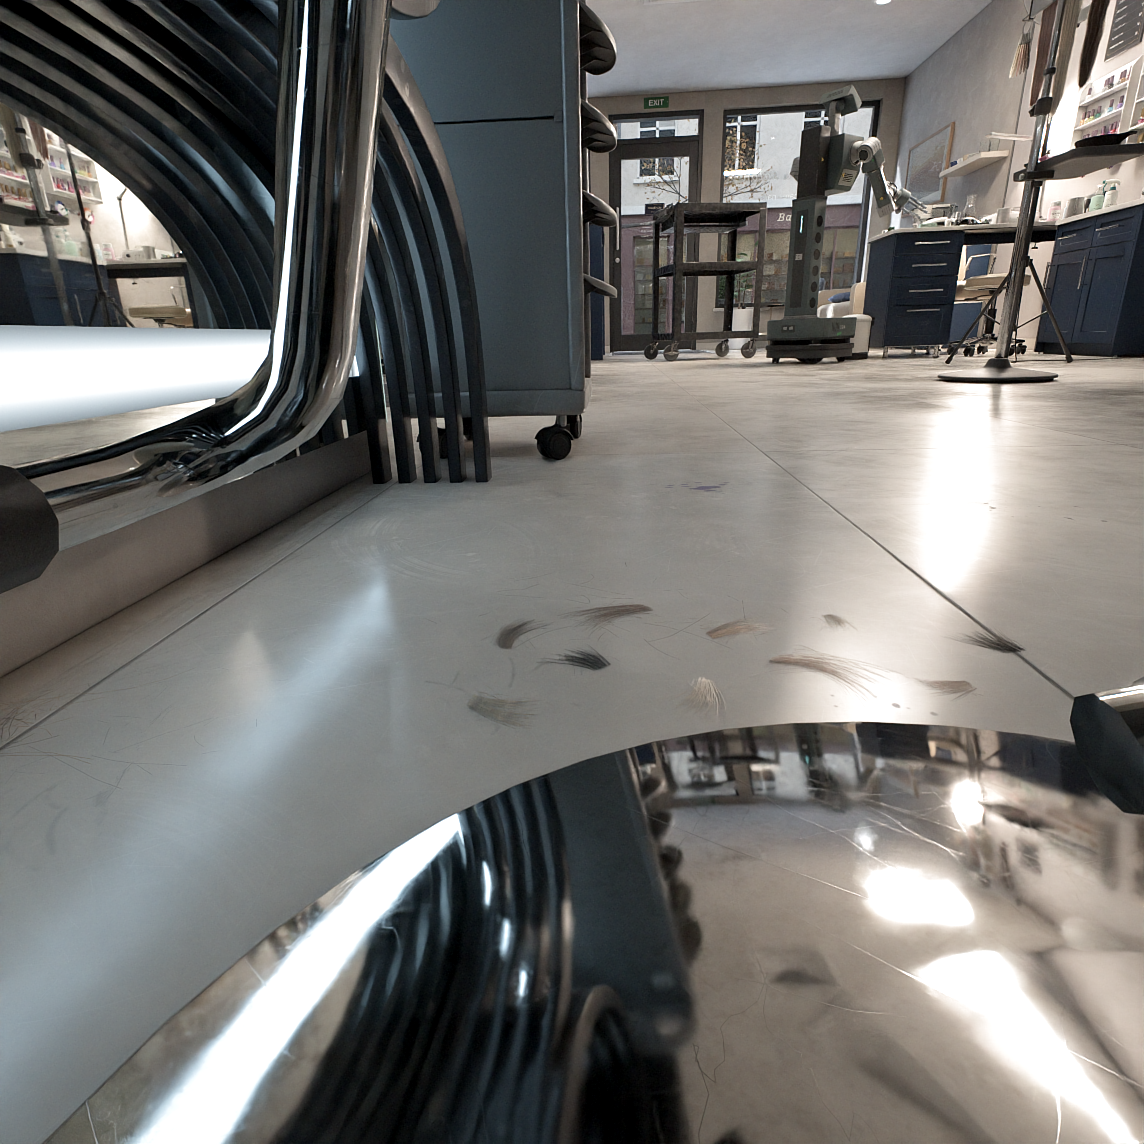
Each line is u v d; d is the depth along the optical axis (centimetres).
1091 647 45.9
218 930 25.8
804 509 82.9
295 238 16.6
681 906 22.7
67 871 29.0
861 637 48.3
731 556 66.5
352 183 16.1
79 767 36.1
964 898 22.3
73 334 48.2
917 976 19.3
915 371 318.1
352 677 44.8
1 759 37.1
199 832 31.0
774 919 21.8
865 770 30.6
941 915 21.5
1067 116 457.6
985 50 558.0
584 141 123.8
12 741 38.8
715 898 23.0
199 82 60.2
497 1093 17.3
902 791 28.7
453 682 43.7
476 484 103.0
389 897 24.9
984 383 243.9
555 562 66.3
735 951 20.7
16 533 14.6
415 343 97.1
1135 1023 17.4
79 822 32.0
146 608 57.8
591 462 117.9
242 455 20.3
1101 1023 17.4
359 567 66.6
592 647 48.0
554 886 24.4
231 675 45.6
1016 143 514.4
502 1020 19.3
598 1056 17.9
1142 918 21.3
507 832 27.8
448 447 102.9
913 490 90.6
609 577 61.8
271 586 62.1
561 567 64.8
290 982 21.7
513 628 51.5
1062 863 24.0
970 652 45.6
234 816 32.0
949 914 21.6
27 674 46.7
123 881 28.3
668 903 22.9
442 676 44.5
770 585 58.6
